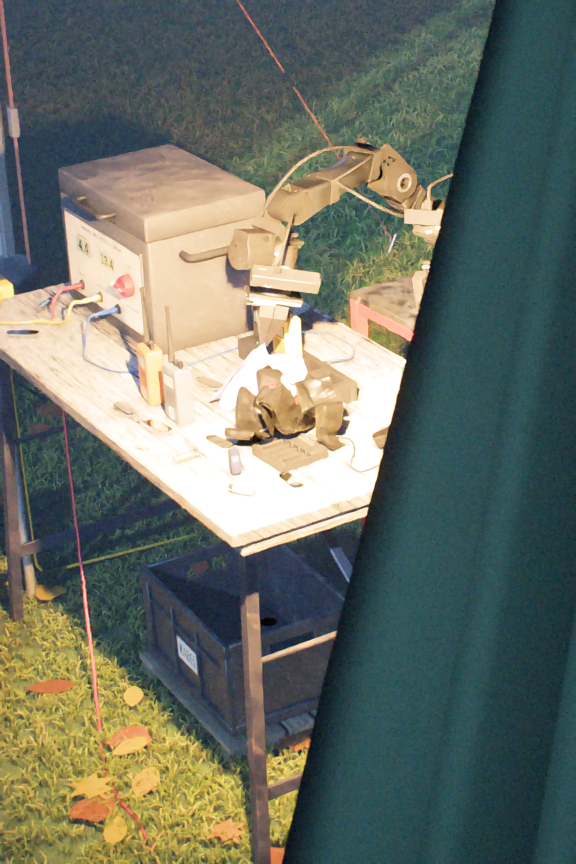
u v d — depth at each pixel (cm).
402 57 894.1
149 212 391.9
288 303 370.8
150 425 367.4
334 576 461.5
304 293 632.6
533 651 58.6
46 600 463.0
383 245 666.3
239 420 363.0
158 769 394.9
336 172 374.0
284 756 396.3
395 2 992.4
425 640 64.5
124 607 457.4
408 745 66.0
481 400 61.0
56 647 443.2
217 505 338.4
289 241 368.3
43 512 504.3
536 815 60.8
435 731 65.2
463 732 59.1
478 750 59.3
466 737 59.2
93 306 422.2
